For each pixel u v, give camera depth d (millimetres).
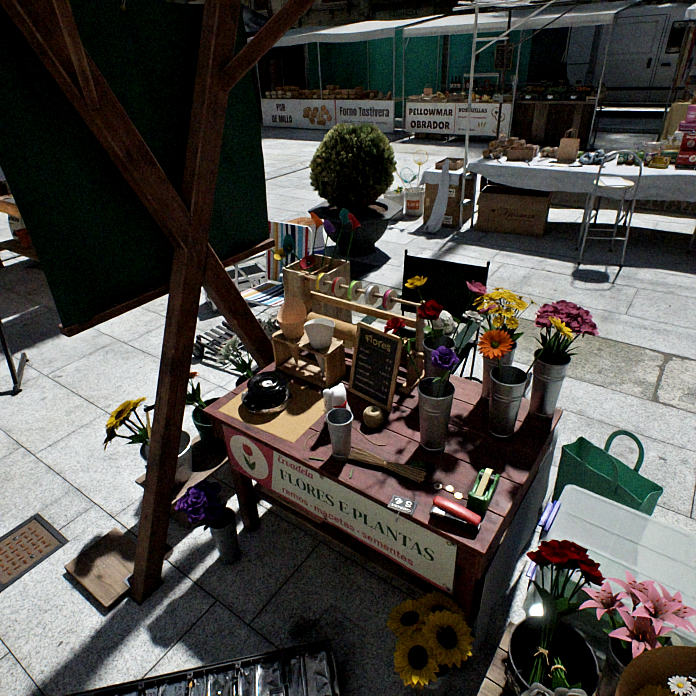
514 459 1663
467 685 1737
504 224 5719
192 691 1635
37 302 4701
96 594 2059
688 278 4478
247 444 1919
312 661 1697
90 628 1975
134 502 2523
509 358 1806
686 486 2446
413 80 13283
